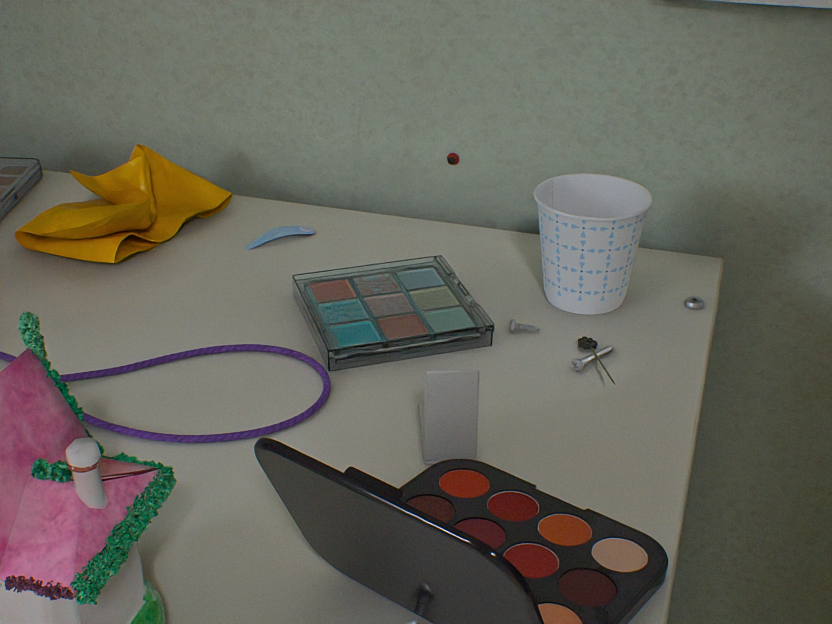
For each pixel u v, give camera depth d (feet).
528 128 2.382
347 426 1.756
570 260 2.015
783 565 2.704
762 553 2.707
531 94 2.345
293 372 1.896
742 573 2.752
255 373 1.893
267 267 2.246
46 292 2.149
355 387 1.855
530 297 2.137
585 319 2.062
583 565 1.432
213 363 1.921
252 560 1.482
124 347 1.968
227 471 1.653
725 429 2.578
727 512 2.682
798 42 2.140
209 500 1.593
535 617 1.127
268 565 1.474
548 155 2.397
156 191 2.500
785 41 2.146
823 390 2.459
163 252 2.306
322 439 1.725
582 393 1.841
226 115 2.589
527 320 2.058
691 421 1.771
